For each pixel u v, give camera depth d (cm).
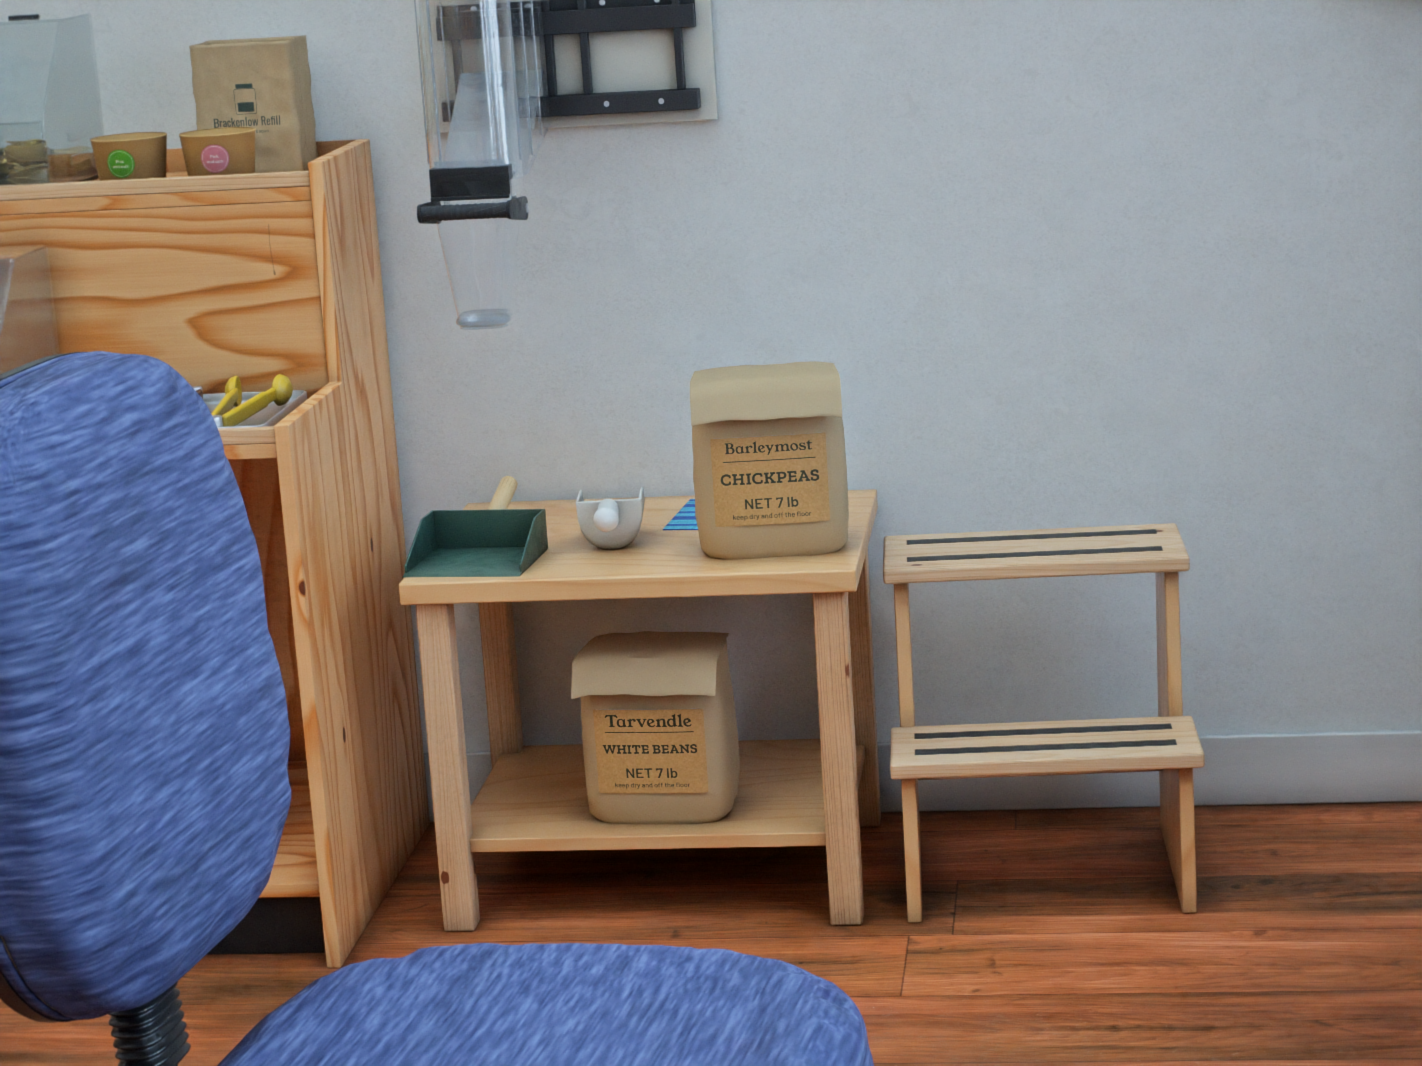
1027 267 385.7
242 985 357.5
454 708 363.5
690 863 390.0
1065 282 385.6
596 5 381.6
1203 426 388.2
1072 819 397.8
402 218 393.6
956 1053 325.1
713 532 359.2
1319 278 381.7
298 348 370.7
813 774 385.8
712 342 392.9
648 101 381.8
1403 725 394.9
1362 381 384.3
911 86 381.7
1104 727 366.8
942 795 403.4
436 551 372.6
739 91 384.4
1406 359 383.0
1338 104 376.1
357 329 379.6
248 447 346.6
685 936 364.4
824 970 350.9
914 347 390.0
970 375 390.0
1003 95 380.6
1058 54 378.6
